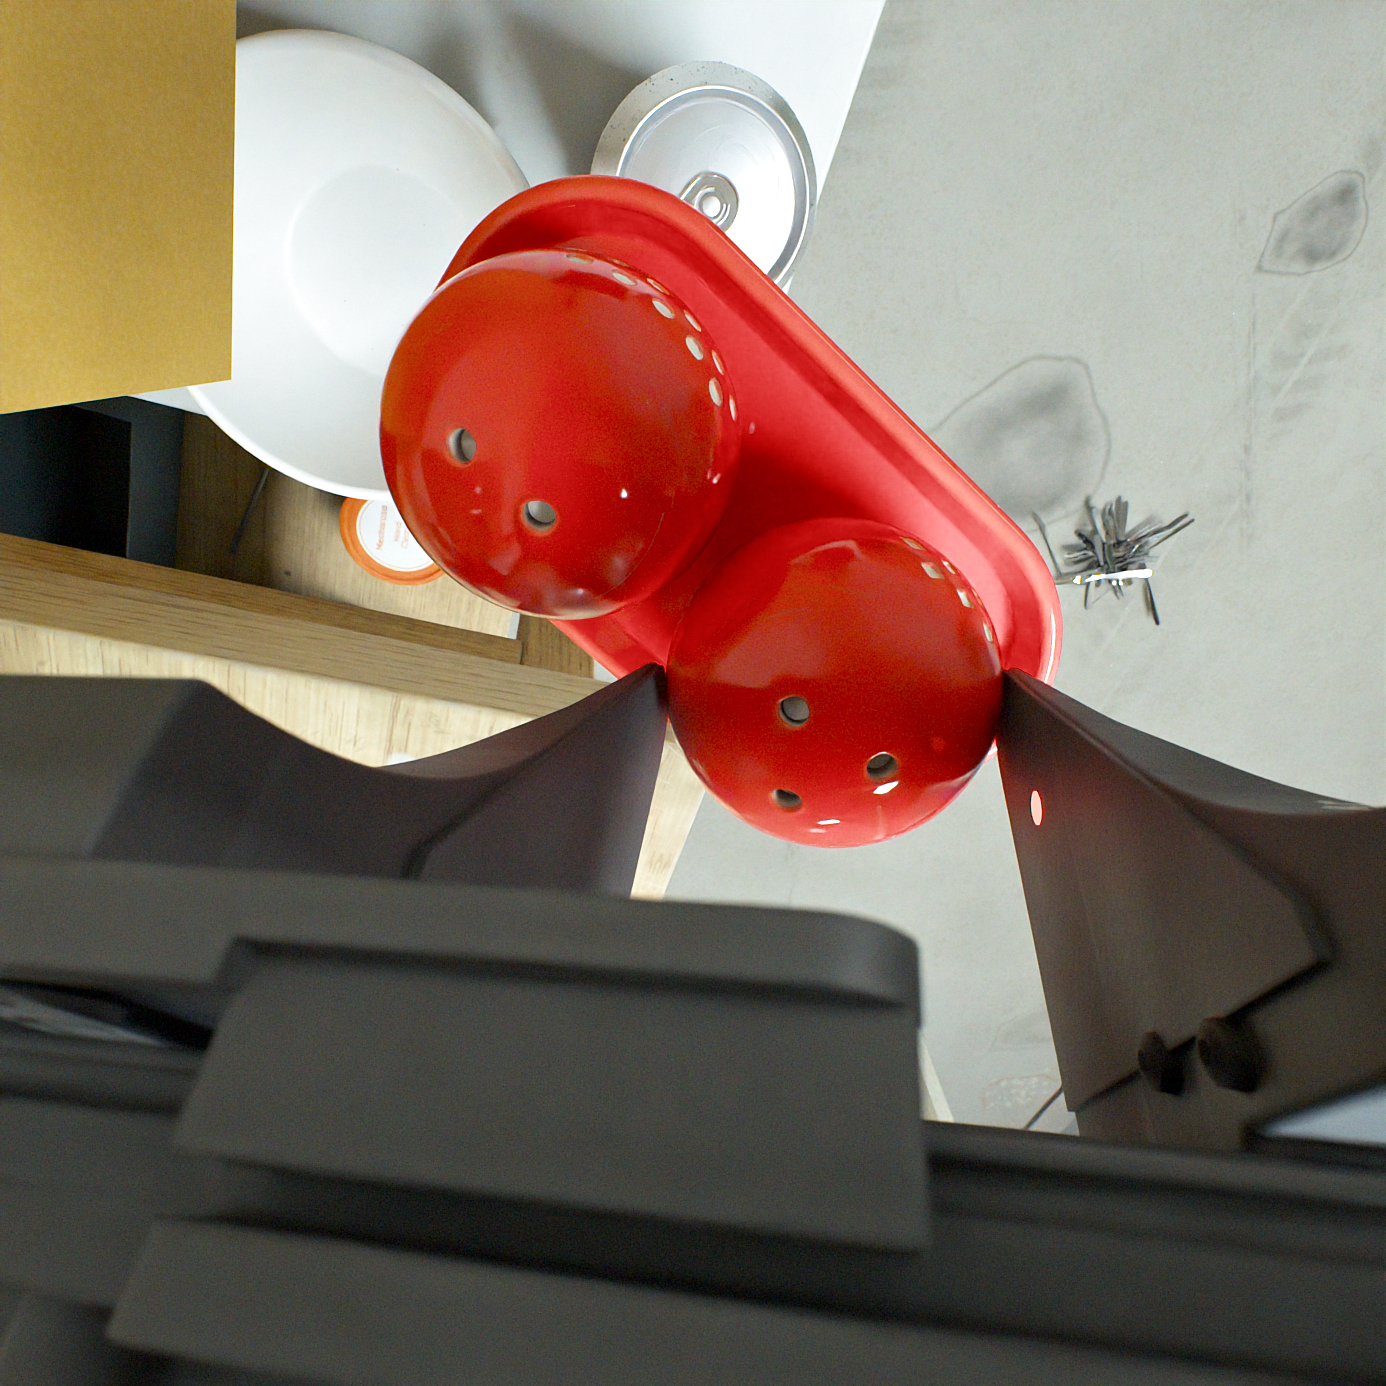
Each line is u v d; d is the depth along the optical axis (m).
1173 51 0.930
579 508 0.117
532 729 0.108
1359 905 0.054
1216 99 0.960
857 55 0.301
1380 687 1.495
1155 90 0.949
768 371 0.152
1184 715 1.482
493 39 0.288
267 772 0.052
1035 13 0.898
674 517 0.125
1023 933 1.778
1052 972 0.117
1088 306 1.073
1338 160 1.010
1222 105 0.964
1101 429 1.168
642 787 0.143
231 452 0.825
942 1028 1.944
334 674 0.279
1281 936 0.061
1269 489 1.249
